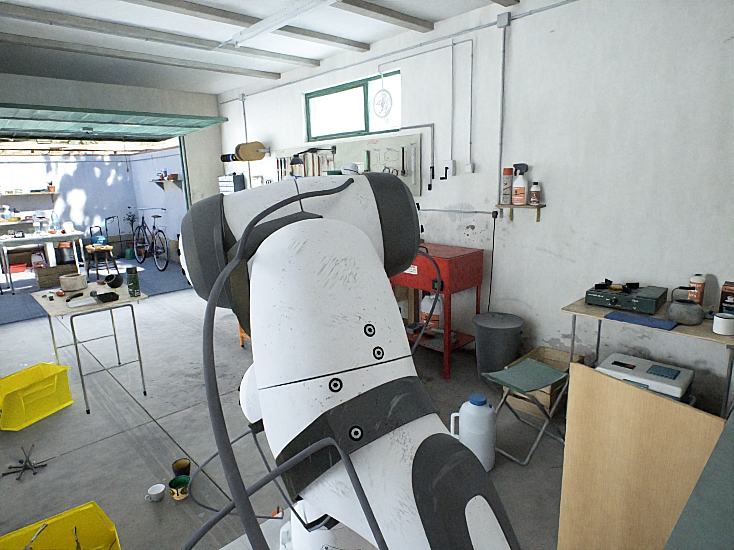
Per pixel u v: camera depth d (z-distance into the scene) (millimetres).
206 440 2572
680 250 2506
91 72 4583
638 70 2503
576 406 1372
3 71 4433
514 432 2555
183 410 2916
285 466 250
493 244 3284
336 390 265
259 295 296
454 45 3305
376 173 411
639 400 1196
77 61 4155
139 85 5273
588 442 1352
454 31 3285
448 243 3654
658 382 2273
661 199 2530
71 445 2565
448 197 3576
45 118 4223
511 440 2481
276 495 2109
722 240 2363
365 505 232
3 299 5919
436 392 3049
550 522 1897
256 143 5232
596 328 2914
